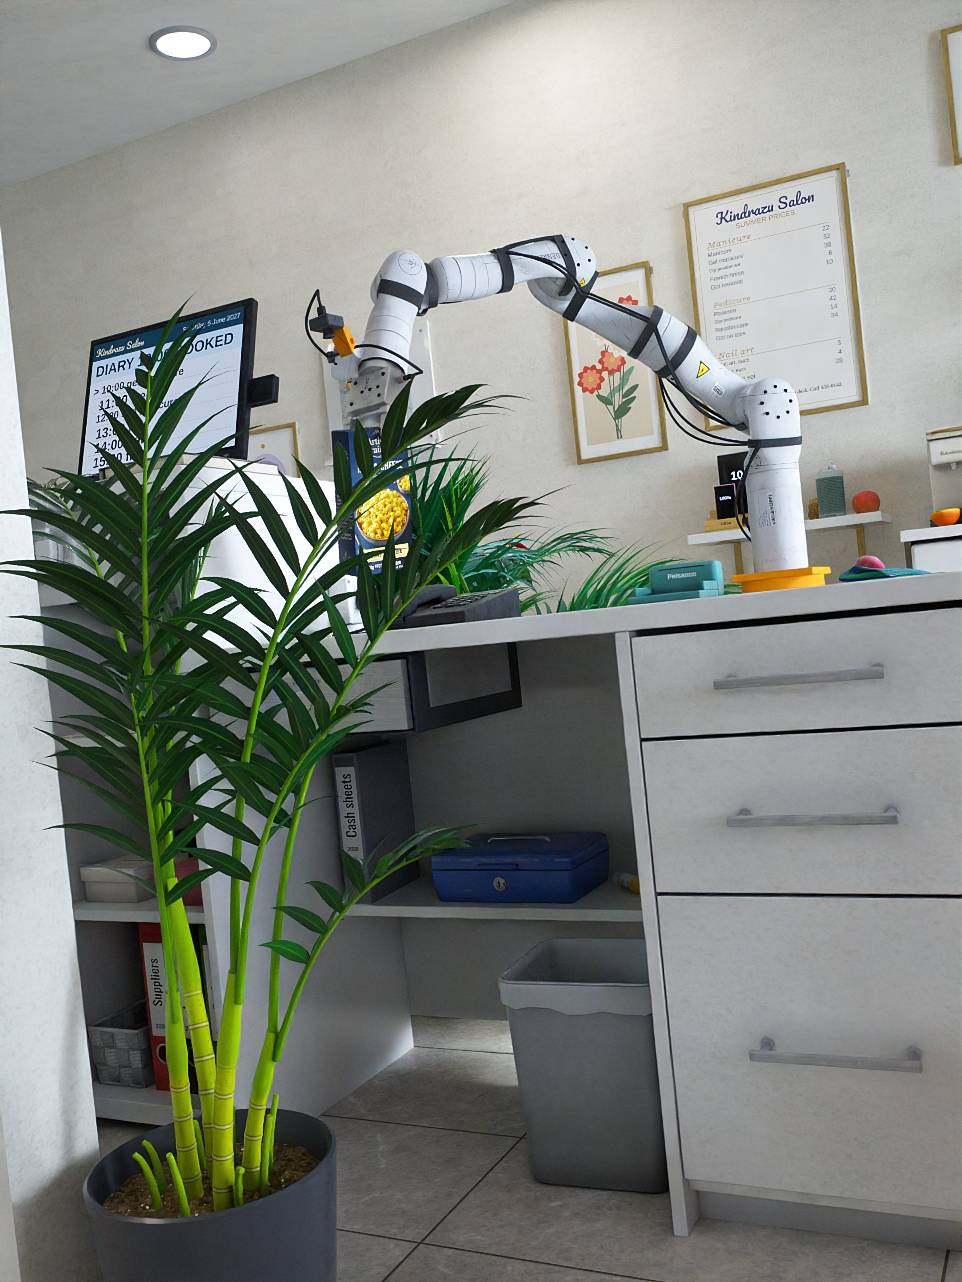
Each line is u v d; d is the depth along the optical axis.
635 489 4.132
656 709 1.391
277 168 4.715
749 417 2.011
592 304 2.018
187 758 1.082
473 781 2.079
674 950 1.399
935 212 3.648
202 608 1.117
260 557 0.985
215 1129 1.136
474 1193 1.580
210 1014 1.870
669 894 1.405
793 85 3.813
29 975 1.216
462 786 2.089
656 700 1.390
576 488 4.229
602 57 4.092
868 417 3.772
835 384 3.800
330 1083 1.926
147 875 1.953
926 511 3.701
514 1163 1.657
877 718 1.280
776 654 1.325
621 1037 1.519
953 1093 1.268
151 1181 1.164
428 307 1.875
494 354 4.341
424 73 4.400
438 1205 1.557
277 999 1.170
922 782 1.263
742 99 3.888
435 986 2.138
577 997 1.531
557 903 1.822
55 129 4.852
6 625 1.228
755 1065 1.363
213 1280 1.073
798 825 1.286
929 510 3.696
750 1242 1.388
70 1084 1.252
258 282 4.787
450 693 1.642
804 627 1.309
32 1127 1.203
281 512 1.984
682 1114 1.406
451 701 1.643
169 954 1.119
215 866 1.062
